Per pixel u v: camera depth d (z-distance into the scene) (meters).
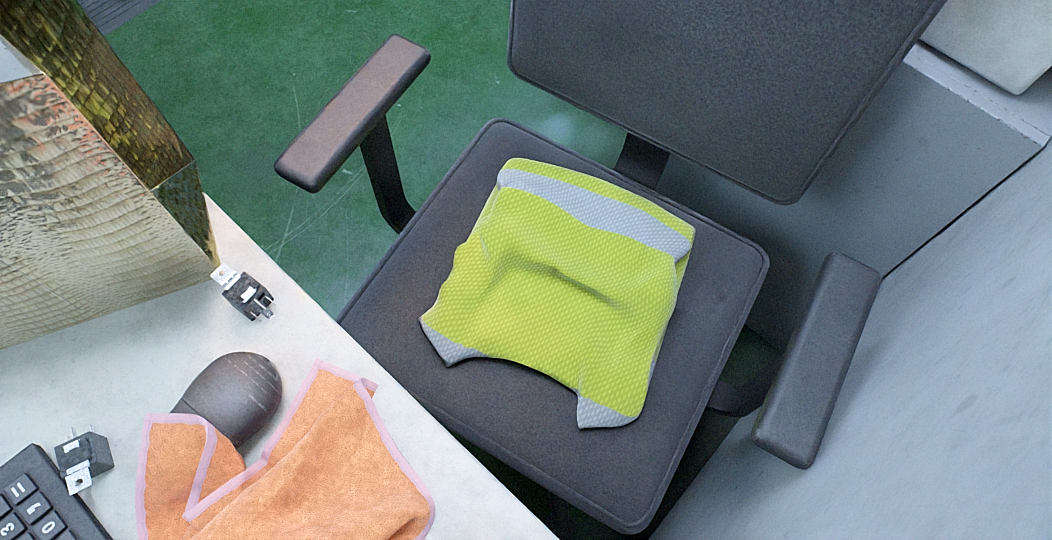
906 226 0.901
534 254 0.855
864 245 0.980
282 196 1.462
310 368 0.535
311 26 1.678
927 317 0.636
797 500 0.577
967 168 0.779
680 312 0.876
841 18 0.621
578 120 1.583
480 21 1.707
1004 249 0.577
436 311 0.836
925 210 0.861
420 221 0.935
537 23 0.816
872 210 0.924
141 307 0.551
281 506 0.462
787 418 0.614
